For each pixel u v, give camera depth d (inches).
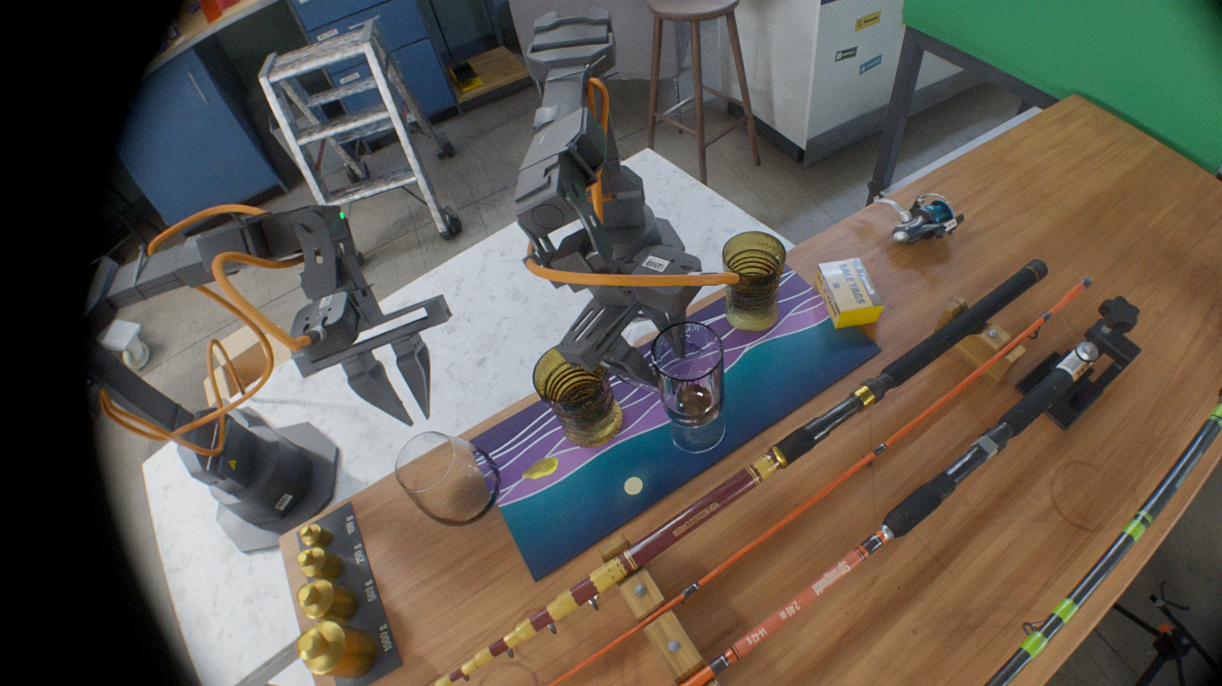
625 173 33.72
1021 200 33.91
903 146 95.72
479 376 33.99
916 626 19.83
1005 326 28.01
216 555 27.26
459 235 87.36
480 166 98.64
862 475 23.63
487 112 110.30
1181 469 16.90
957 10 50.49
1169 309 28.09
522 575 21.75
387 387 20.79
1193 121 37.55
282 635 24.75
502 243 41.29
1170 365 25.93
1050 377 23.22
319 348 15.75
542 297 37.73
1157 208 33.12
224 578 26.46
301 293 81.71
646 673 19.40
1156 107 39.65
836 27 75.49
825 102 85.22
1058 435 24.13
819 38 75.14
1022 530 21.69
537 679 19.37
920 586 20.71
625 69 90.84
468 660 19.80
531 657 19.85
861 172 91.69
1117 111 42.69
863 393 23.16
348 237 19.75
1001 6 46.53
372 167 101.33
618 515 23.00
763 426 25.17
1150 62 38.20
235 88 90.39
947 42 53.66
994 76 51.68
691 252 39.64
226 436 25.85
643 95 110.35
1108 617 48.82
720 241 40.18
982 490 22.86
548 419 25.96
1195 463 17.03
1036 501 22.38
